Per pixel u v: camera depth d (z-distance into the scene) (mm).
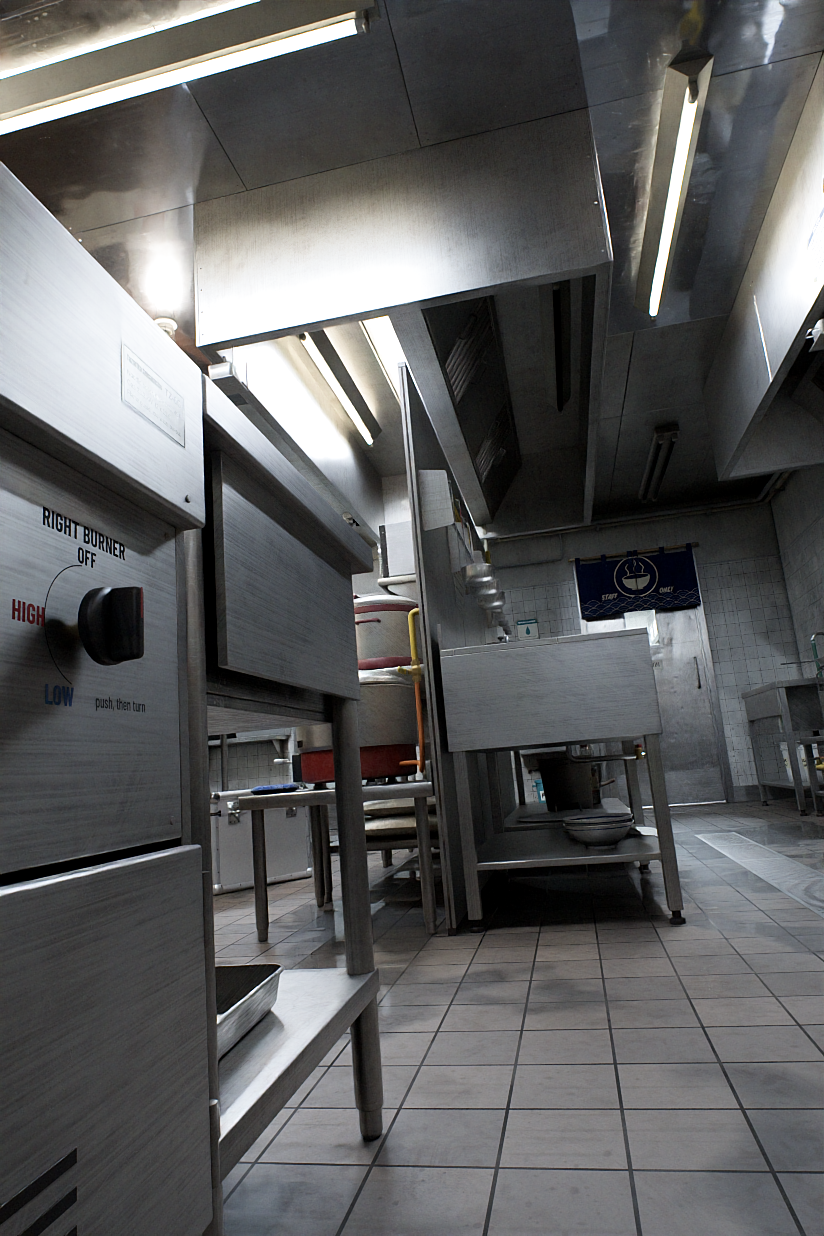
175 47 2030
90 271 472
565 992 1477
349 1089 1106
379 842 2816
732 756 5855
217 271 2555
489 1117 981
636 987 1470
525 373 3969
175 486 549
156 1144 431
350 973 986
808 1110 925
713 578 6125
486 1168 857
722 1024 1236
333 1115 1025
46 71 2087
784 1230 701
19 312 399
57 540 439
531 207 2346
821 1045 1116
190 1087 473
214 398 636
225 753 4306
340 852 1021
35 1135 342
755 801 5694
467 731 2162
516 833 2870
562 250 2298
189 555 633
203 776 602
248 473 739
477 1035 1283
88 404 452
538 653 2159
